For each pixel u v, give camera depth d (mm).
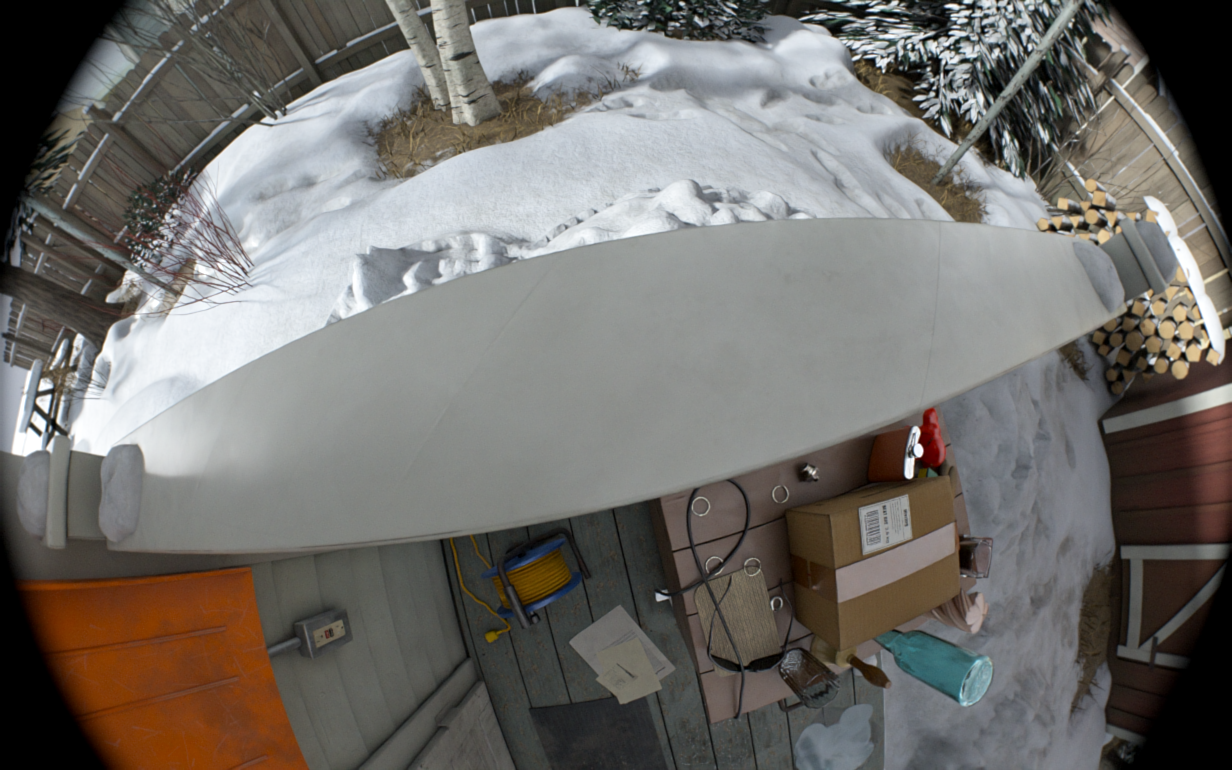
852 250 133
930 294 127
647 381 118
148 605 124
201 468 110
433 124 1413
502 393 117
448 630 841
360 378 121
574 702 824
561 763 750
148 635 108
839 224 137
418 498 108
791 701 793
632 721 797
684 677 842
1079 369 1042
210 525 102
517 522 106
